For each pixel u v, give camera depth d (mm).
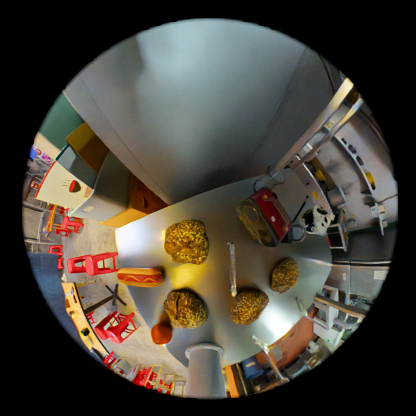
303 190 287
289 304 129
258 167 296
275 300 140
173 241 152
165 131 85
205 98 61
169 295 131
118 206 256
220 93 58
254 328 107
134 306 628
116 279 732
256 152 202
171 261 170
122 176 299
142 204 412
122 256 154
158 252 173
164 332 77
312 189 761
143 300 122
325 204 619
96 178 152
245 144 164
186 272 164
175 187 216
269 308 131
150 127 70
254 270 174
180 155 135
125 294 674
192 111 73
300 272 167
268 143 177
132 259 157
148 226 191
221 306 138
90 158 113
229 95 62
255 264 179
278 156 261
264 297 130
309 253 189
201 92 53
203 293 149
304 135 103
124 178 315
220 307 137
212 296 148
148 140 84
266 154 227
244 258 184
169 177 173
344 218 462
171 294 132
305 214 199
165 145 104
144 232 185
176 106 61
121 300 597
